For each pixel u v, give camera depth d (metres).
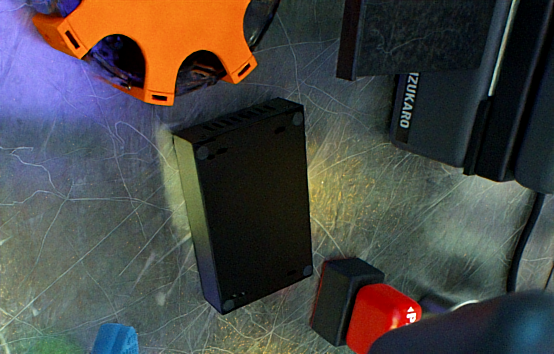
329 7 0.305
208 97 0.298
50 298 0.313
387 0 0.249
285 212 0.326
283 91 0.316
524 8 0.268
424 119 0.327
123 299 0.335
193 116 0.300
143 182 0.305
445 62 0.280
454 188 0.415
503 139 0.292
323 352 0.438
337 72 0.258
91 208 0.299
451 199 0.419
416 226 0.416
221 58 0.251
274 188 0.315
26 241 0.292
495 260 0.480
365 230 0.395
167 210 0.320
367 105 0.346
